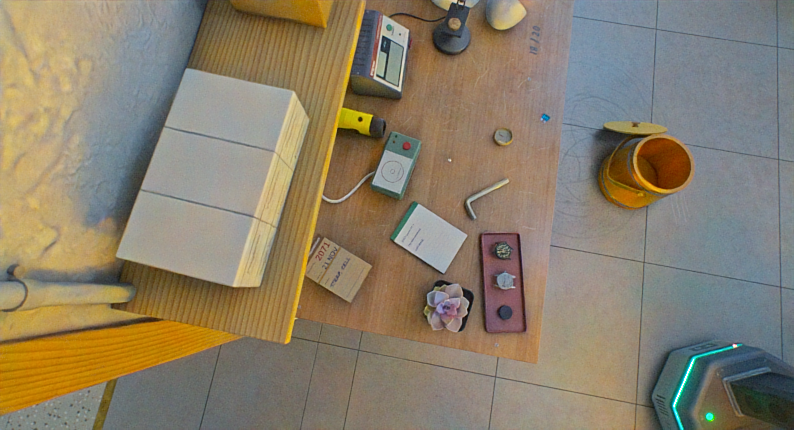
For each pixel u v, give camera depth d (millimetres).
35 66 304
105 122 378
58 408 1671
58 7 314
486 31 1035
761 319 1708
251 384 1681
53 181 335
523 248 919
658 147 1705
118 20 372
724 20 2007
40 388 348
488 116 986
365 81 923
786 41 1978
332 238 929
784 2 2023
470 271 910
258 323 419
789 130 1882
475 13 1047
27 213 318
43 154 322
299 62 481
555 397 1655
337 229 933
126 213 427
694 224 1796
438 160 965
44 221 333
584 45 1987
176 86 473
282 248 435
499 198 944
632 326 1709
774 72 1944
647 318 1715
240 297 425
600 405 1646
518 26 1037
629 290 1740
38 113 312
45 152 324
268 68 480
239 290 426
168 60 451
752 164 1850
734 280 1743
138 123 421
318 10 458
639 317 1716
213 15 496
